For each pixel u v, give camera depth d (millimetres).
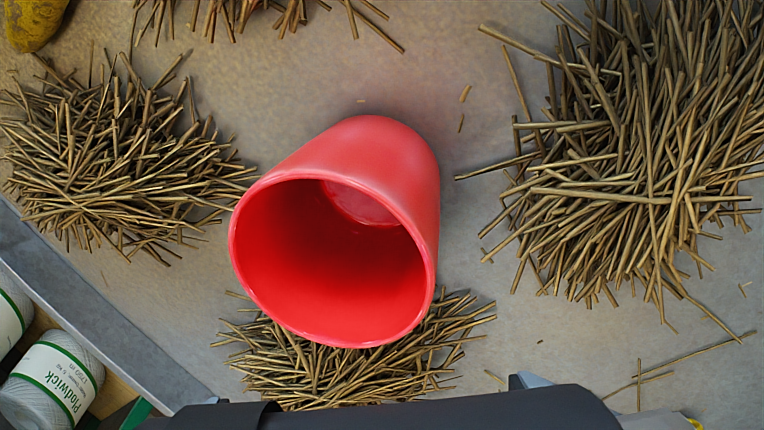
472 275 408
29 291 485
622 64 292
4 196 493
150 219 396
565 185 298
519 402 54
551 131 330
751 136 279
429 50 328
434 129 355
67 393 1594
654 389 426
